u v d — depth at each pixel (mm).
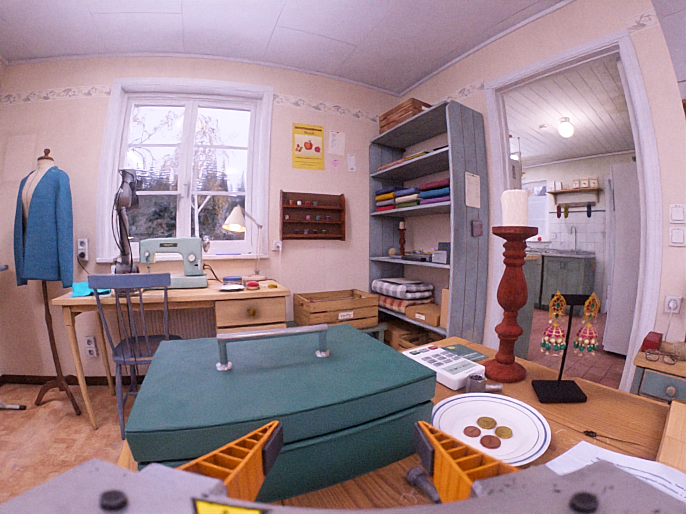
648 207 789
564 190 3510
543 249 4108
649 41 603
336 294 2140
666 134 659
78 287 1041
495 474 71
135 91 1516
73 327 991
